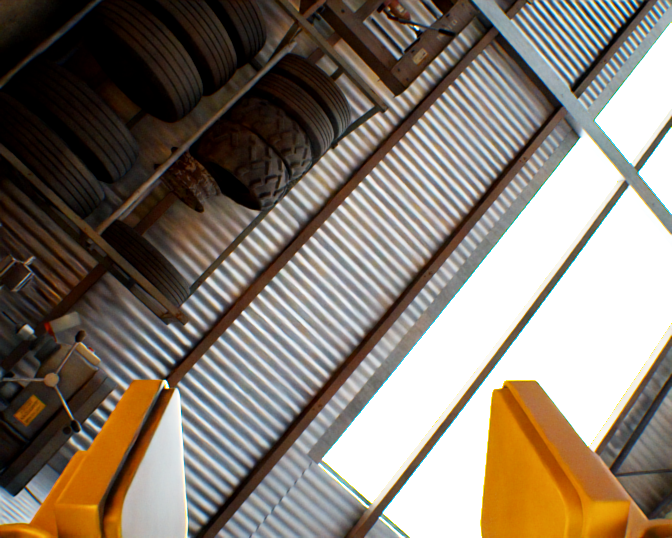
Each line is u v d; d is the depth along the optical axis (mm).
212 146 3679
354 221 4799
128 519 82
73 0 3645
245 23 3709
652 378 5601
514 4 5226
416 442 4865
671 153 5809
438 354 4959
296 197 4663
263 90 3803
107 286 4232
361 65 4888
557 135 5402
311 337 4649
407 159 4971
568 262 5246
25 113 3244
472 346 5054
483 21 5194
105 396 2500
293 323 4622
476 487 5010
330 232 4730
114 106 4313
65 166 3312
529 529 94
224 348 4446
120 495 81
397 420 4816
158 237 4346
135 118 4163
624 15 5727
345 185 4678
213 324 4436
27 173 3163
